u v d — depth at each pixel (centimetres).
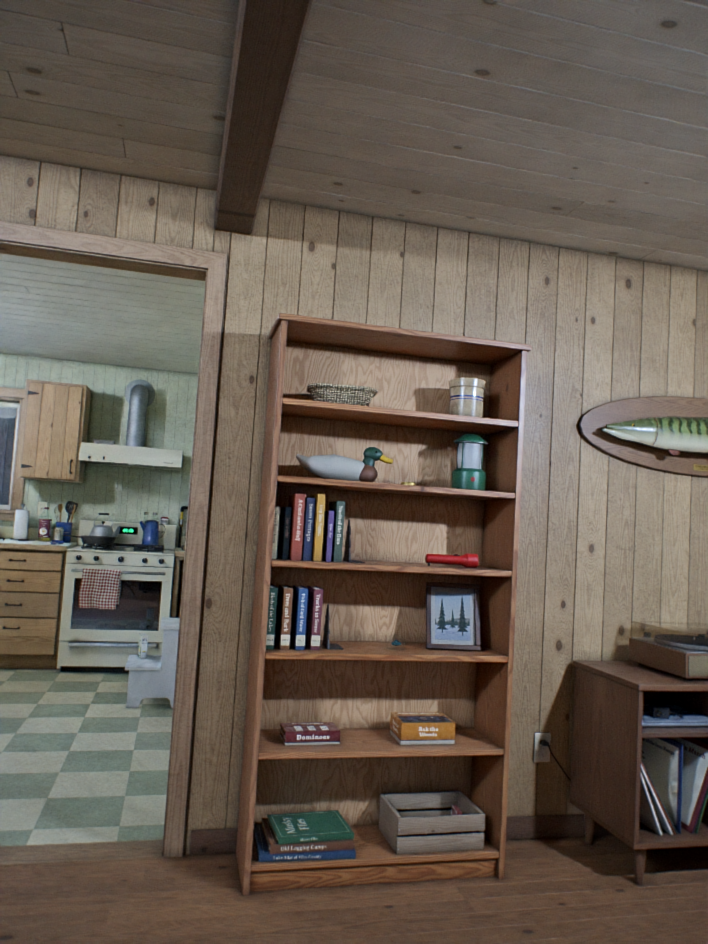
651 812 257.1
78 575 525.5
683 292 317.0
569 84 193.9
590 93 197.3
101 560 531.0
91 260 263.4
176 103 214.2
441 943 209.6
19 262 362.8
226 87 204.5
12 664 527.4
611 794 262.6
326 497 270.6
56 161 254.3
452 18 171.6
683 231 280.8
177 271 269.7
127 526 591.2
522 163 236.6
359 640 270.8
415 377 281.6
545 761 289.0
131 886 231.0
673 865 269.5
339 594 269.9
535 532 293.9
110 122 226.7
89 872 238.3
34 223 254.0
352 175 251.6
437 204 270.2
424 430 281.3
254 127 196.7
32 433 555.2
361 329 248.3
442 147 229.7
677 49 177.6
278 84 176.6
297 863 234.7
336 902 228.8
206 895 228.4
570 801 288.2
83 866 242.1
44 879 232.1
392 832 250.2
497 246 296.5
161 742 378.1
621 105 201.9
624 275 310.3
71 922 209.0
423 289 287.7
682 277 317.2
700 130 211.7
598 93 197.1
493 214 275.8
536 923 223.5
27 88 210.9
